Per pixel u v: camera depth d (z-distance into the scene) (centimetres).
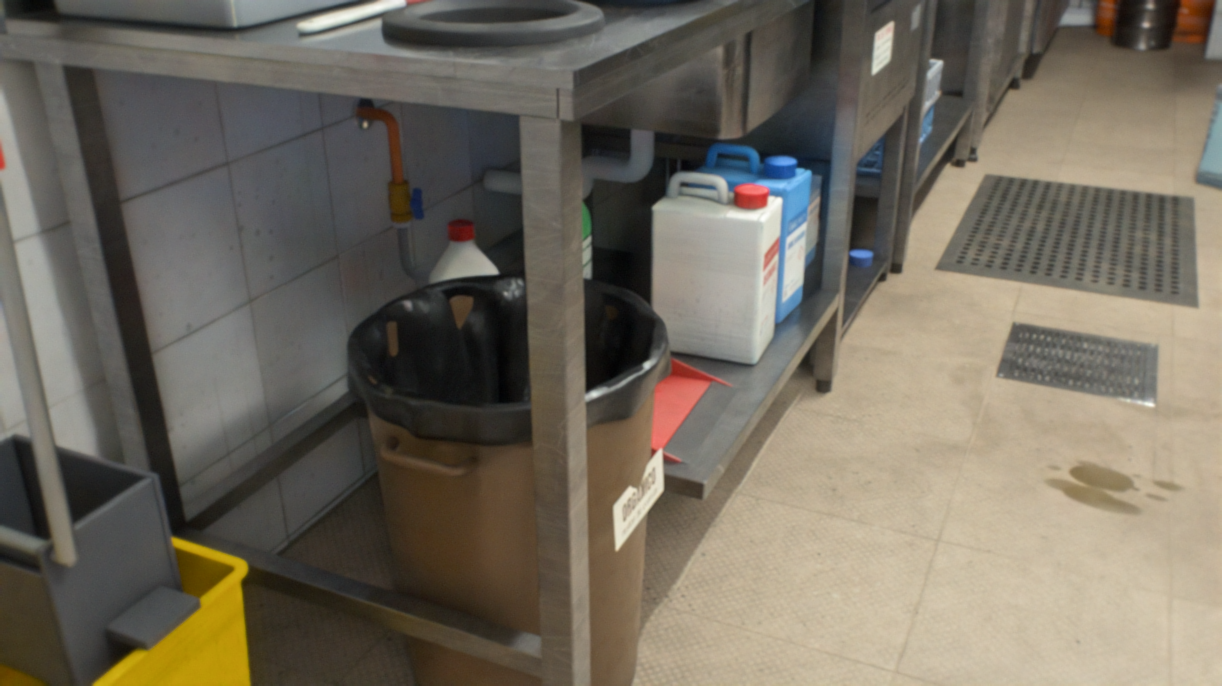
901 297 262.7
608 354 141.5
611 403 116.8
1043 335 246.0
